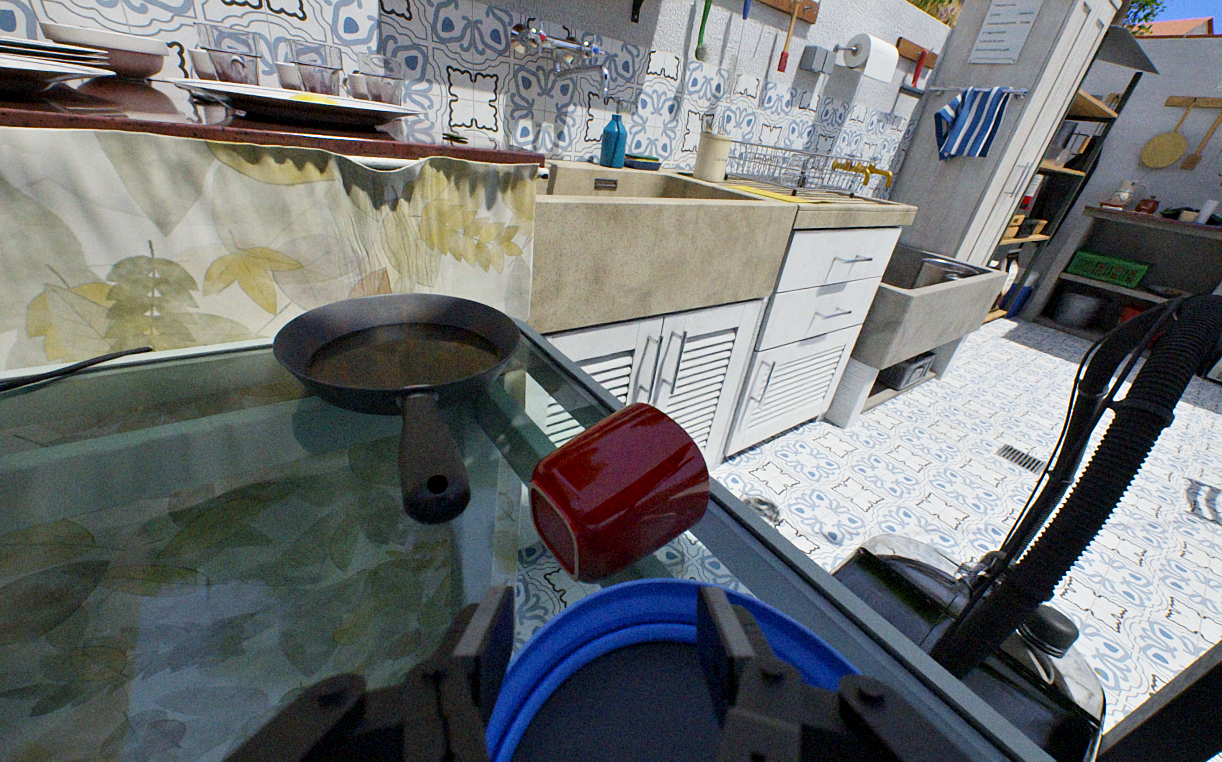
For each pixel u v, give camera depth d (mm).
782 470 1648
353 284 483
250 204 408
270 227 424
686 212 945
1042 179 3930
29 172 321
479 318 499
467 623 128
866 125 2192
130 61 724
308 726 84
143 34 802
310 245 447
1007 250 4202
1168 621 1284
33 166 321
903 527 1474
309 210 435
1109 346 688
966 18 2220
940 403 2279
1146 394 415
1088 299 3533
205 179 382
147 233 379
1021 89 2064
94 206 350
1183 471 2011
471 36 1095
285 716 87
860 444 1863
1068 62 2161
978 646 464
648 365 1104
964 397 2374
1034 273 3735
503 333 475
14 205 328
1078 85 2411
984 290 2132
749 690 96
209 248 405
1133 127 3484
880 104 2190
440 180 491
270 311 451
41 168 324
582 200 795
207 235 401
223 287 423
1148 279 3524
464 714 81
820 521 1449
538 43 1095
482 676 109
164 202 373
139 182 365
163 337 415
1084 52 2243
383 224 473
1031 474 1835
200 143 371
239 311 437
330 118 506
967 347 3050
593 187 1327
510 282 601
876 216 1422
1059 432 2176
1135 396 420
